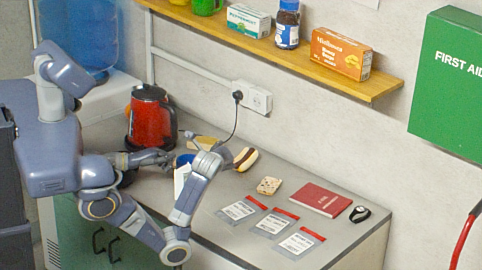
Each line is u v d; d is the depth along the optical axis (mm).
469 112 2093
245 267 2196
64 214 2635
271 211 2425
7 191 1854
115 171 1875
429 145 2386
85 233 2616
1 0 2745
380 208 2572
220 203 2409
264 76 2622
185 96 2866
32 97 1960
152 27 2798
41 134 1815
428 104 2151
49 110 1854
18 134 1807
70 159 1749
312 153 2653
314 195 2540
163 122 2561
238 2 2547
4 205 1868
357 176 2590
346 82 2227
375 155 2513
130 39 2893
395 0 2237
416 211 2520
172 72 2849
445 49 2052
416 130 2208
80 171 1771
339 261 2324
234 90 2658
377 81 2279
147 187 2406
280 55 2305
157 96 2515
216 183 2505
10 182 1847
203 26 2388
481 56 2005
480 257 2462
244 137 2793
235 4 2410
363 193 2607
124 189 2371
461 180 2378
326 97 2519
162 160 2281
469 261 2492
